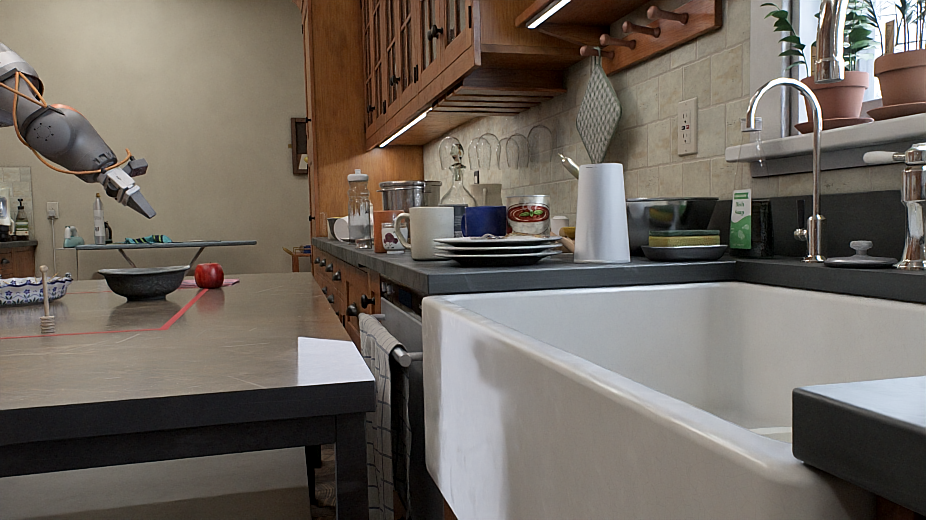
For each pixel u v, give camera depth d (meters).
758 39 1.289
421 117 2.955
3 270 4.544
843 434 0.275
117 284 1.685
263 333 1.151
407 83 2.803
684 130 1.532
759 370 1.048
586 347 1.059
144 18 5.241
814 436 0.290
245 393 0.757
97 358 0.965
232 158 5.438
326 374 0.826
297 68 5.527
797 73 1.227
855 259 0.932
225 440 0.765
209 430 0.760
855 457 0.270
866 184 1.083
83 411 0.721
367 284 1.868
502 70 2.101
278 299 1.671
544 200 1.300
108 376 0.846
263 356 0.949
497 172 2.810
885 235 1.040
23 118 1.691
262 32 5.450
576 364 0.512
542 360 0.556
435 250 1.311
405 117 2.862
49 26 5.091
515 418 0.621
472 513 0.774
